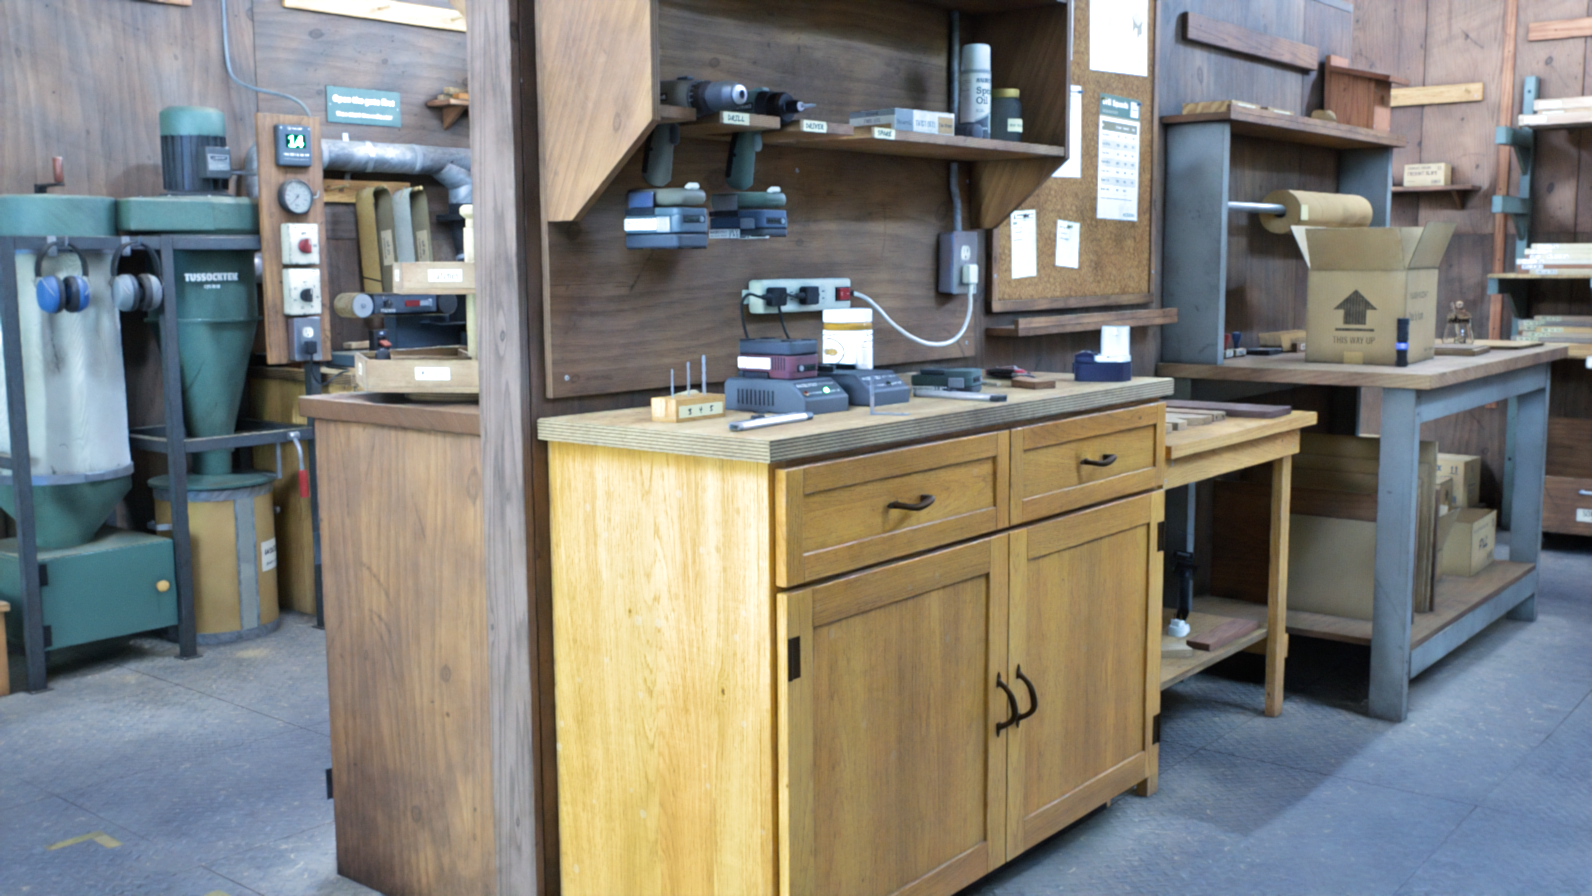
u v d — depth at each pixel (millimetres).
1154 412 2899
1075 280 3551
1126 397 2803
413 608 2564
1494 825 3000
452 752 2537
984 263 3256
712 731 2154
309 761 3438
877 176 2903
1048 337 3496
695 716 2173
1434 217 6298
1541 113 5842
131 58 4587
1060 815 2722
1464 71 6165
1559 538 6007
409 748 2615
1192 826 3007
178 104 4714
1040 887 2721
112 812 3128
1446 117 6227
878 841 2285
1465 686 3964
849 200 2840
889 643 2268
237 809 3140
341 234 5205
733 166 2403
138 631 4240
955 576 2386
